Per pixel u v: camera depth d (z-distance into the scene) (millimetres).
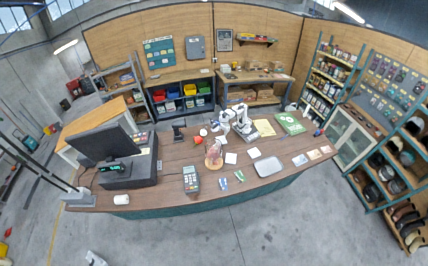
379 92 938
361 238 829
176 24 1698
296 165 798
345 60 1158
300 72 2489
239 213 1421
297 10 2987
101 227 1220
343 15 3843
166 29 1722
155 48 1893
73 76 4268
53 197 1385
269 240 1149
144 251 1094
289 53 2398
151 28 1642
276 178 751
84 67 4239
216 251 1125
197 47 2003
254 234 1223
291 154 867
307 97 2194
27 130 2155
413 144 472
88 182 746
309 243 1021
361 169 1387
